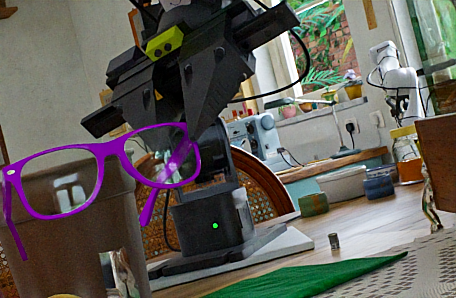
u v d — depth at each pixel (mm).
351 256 835
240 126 3984
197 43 611
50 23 6272
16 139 5990
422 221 954
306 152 4416
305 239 984
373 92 3927
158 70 637
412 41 3804
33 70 6140
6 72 6023
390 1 3728
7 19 6088
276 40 4672
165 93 631
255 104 4672
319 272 748
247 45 610
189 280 953
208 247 1021
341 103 4093
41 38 6213
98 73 6195
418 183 1421
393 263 724
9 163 5913
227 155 1030
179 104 642
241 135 3991
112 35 5901
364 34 3900
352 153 3818
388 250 793
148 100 624
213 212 1017
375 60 3126
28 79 6108
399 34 3742
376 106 3929
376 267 708
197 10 657
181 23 630
